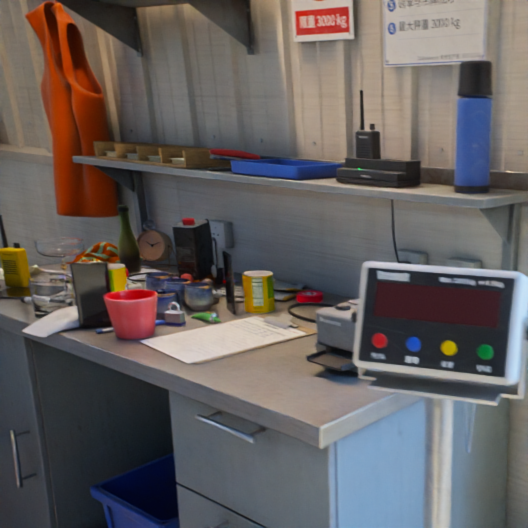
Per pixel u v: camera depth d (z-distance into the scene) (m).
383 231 1.903
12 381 1.963
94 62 2.570
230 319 1.784
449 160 1.737
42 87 2.551
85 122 2.472
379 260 1.937
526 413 1.746
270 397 1.292
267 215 2.183
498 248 1.688
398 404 1.327
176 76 2.315
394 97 1.799
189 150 2.038
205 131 2.291
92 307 1.689
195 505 1.543
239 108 2.159
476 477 1.661
